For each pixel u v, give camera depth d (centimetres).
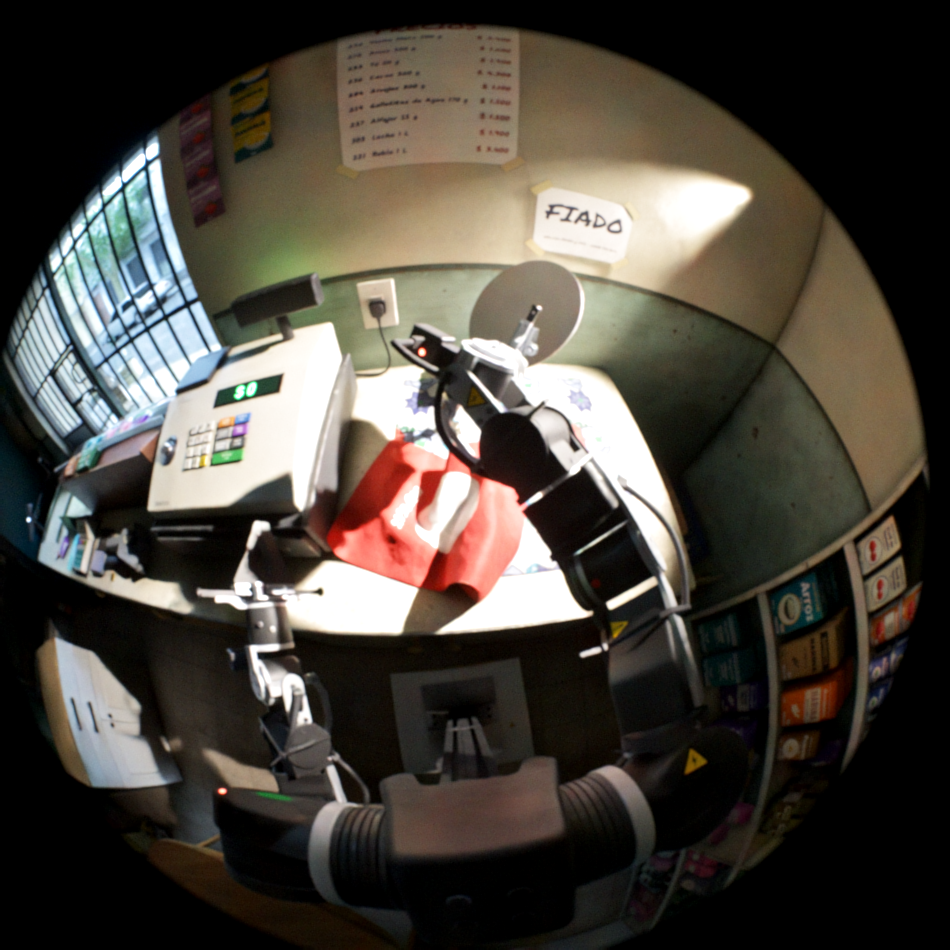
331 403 50.3
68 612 84.4
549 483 23.5
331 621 42.2
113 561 40.6
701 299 48.7
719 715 59.1
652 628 19.1
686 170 19.5
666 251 40.3
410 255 46.7
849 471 30.0
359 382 68.7
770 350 54.8
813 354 35.9
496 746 64.8
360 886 5.7
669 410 86.3
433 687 73.9
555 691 111.3
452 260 48.4
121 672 73.9
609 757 91.6
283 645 28.9
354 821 10.9
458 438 29.1
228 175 19.7
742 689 53.4
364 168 28.5
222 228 30.1
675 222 32.9
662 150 17.6
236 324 51.6
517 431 23.0
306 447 41.5
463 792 14.8
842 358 23.4
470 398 25.5
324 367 47.6
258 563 46.4
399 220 39.7
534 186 33.3
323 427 47.4
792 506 57.0
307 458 41.8
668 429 95.1
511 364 26.8
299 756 22.9
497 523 43.7
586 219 38.2
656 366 70.8
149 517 50.3
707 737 10.9
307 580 45.3
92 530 44.9
